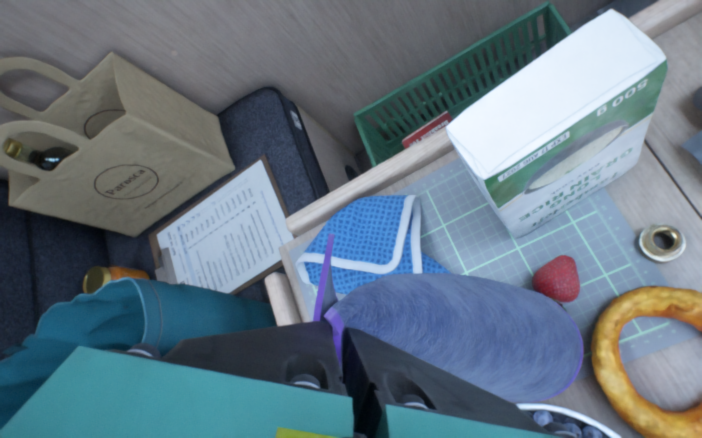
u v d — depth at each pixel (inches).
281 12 33.22
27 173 29.51
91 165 31.01
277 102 37.34
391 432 2.69
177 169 34.69
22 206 31.63
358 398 3.81
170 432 2.32
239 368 3.14
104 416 2.31
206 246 35.79
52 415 2.25
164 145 31.91
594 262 15.07
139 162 32.51
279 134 35.92
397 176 18.57
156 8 29.70
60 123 33.51
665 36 15.86
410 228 17.45
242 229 34.69
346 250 17.81
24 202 31.48
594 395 14.28
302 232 20.14
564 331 11.96
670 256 13.88
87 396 2.40
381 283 6.61
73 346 25.66
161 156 32.79
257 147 36.13
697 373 13.35
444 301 7.63
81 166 30.76
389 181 18.71
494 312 9.04
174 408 2.47
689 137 14.84
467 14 39.90
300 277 19.61
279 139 35.75
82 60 31.12
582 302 14.94
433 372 4.22
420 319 6.76
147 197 36.24
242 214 35.04
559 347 11.37
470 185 17.44
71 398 2.37
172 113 33.34
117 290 21.06
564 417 12.55
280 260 32.63
